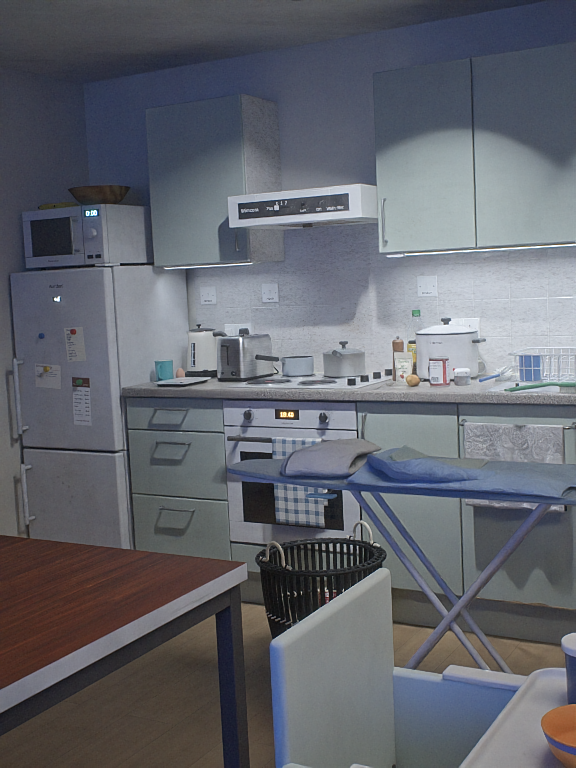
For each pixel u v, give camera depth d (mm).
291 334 4560
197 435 4177
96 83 4949
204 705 3207
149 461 4315
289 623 3352
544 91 3587
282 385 4026
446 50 4070
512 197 3685
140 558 1866
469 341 3906
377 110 3905
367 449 2547
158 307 4588
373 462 2388
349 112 4308
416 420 3688
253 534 4091
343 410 3827
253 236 4298
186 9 3729
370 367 4385
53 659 1377
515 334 4054
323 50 4335
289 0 3676
